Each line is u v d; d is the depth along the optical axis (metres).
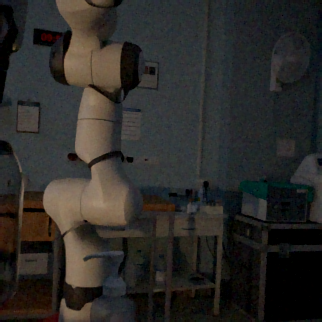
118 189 0.977
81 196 0.994
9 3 0.487
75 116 3.366
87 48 0.932
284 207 3.262
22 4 0.498
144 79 3.562
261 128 3.835
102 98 1.007
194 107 3.748
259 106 3.820
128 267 3.569
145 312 3.352
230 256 3.759
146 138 3.592
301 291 3.237
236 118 3.736
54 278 2.020
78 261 0.993
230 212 3.744
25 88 3.221
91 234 1.047
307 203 3.435
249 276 3.319
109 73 0.942
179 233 3.184
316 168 3.405
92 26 0.852
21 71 3.207
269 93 3.855
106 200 0.971
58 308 2.494
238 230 3.531
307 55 3.998
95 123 1.005
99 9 0.789
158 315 3.302
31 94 3.238
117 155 1.027
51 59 0.951
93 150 0.998
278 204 3.249
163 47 3.622
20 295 2.190
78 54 0.937
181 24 3.677
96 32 0.882
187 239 3.764
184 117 3.715
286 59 3.719
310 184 3.409
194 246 3.719
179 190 3.681
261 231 3.174
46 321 1.136
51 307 2.041
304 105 4.004
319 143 4.272
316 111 4.246
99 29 0.874
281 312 3.191
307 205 3.434
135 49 0.945
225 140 3.742
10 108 3.186
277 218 3.250
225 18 3.833
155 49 3.596
